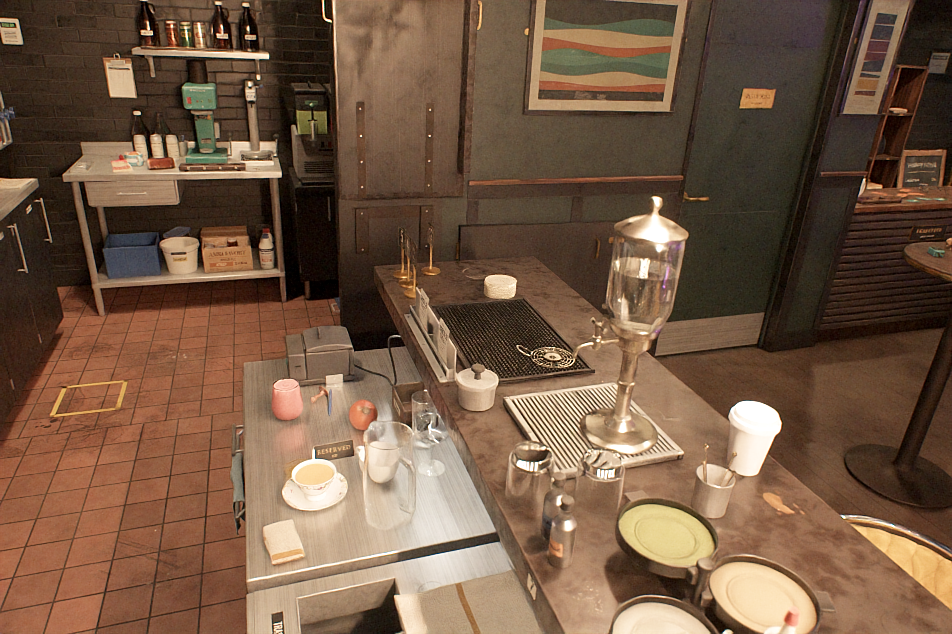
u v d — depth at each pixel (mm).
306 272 4450
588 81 3066
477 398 1370
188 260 4277
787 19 3370
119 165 3871
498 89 2958
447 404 1406
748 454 1207
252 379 2035
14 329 3114
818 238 3937
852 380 3904
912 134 6453
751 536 1084
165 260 4511
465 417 1364
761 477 1230
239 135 4532
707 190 3648
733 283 3981
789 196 3849
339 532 1456
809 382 3853
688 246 3760
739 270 3954
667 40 3107
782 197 3835
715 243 3813
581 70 3033
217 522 2560
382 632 1438
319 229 4358
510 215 3231
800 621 884
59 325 4023
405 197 2981
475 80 2909
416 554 1434
